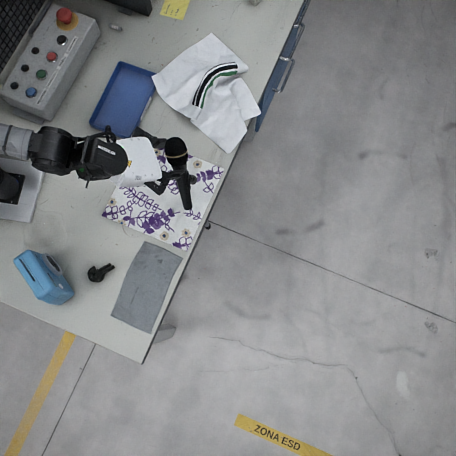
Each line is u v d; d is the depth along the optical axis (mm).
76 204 1101
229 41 1214
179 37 1215
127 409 1734
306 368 1777
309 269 1871
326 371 1775
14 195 1086
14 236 1080
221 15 1233
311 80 2080
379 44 2129
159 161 1128
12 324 1805
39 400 1737
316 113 2040
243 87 1177
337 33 2141
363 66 2100
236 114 1123
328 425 1728
